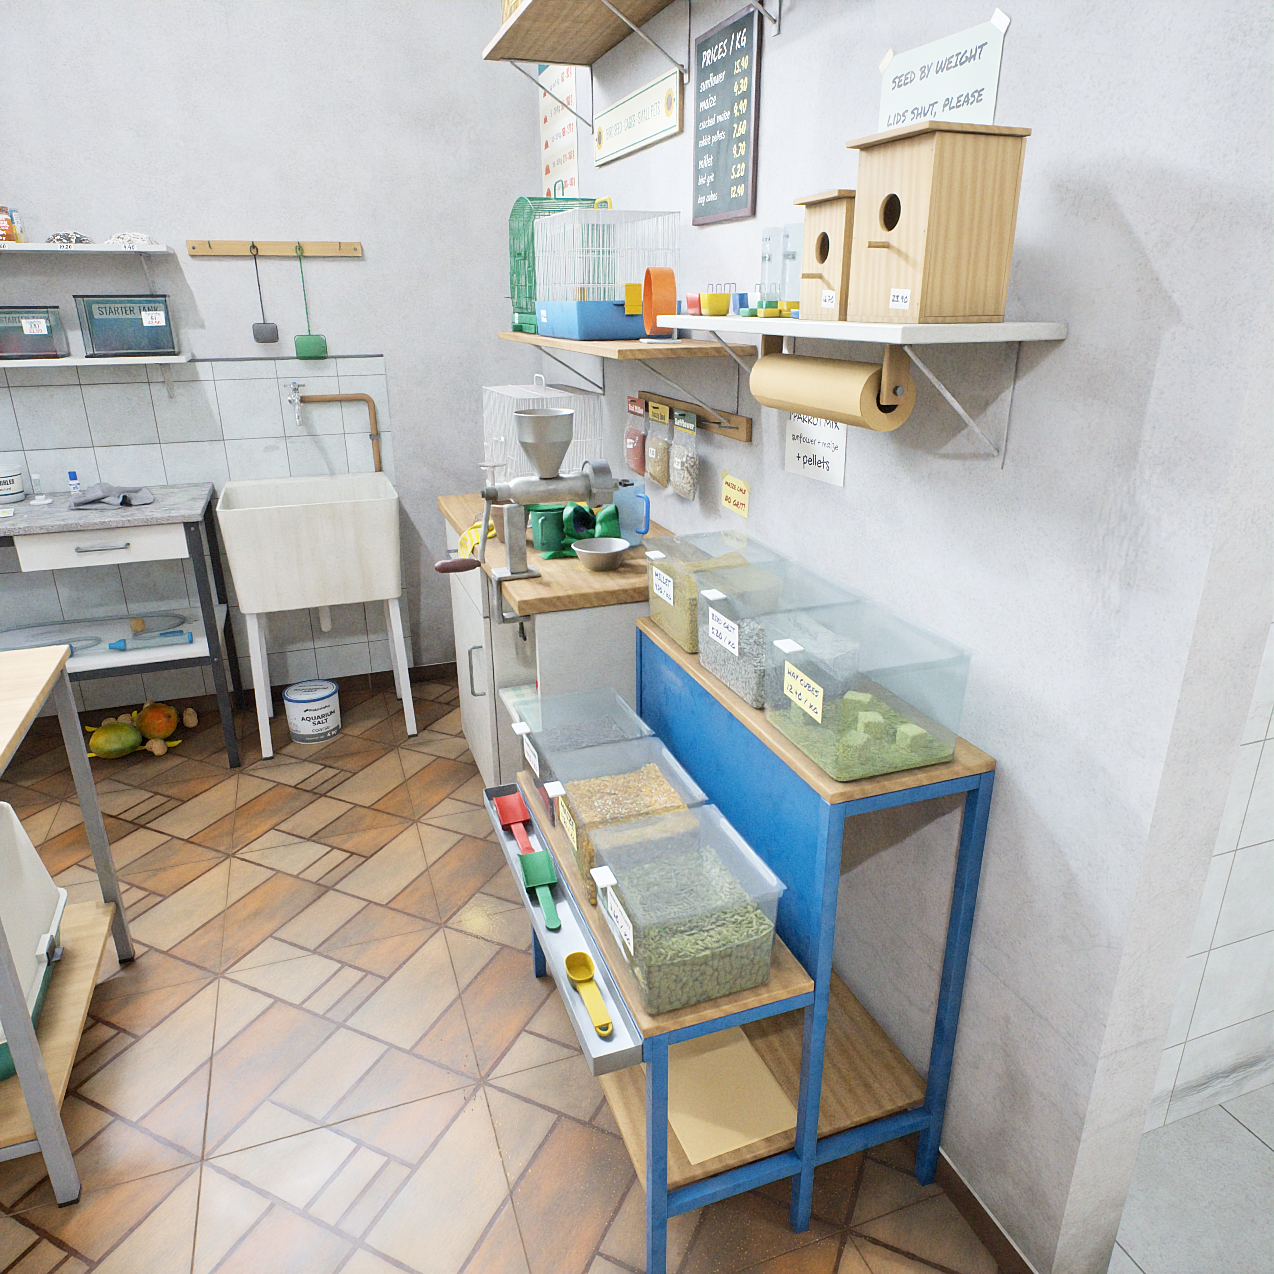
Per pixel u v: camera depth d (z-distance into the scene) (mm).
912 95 1305
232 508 3090
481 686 2551
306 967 2103
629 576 1982
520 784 1872
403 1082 1792
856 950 1759
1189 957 1534
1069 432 1116
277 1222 1522
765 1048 1634
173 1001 2004
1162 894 1128
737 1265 1449
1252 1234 1491
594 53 2407
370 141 2999
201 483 3132
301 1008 1981
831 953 1307
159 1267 1453
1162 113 949
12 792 2863
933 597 1404
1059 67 1063
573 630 1907
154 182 2837
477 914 2280
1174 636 1013
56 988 1805
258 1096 1763
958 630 1358
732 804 1533
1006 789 1302
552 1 1982
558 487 1937
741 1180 1409
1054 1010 1266
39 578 3079
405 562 3492
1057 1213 1311
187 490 3019
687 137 2016
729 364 1960
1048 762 1218
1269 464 946
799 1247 1476
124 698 3298
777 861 1396
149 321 2792
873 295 1124
